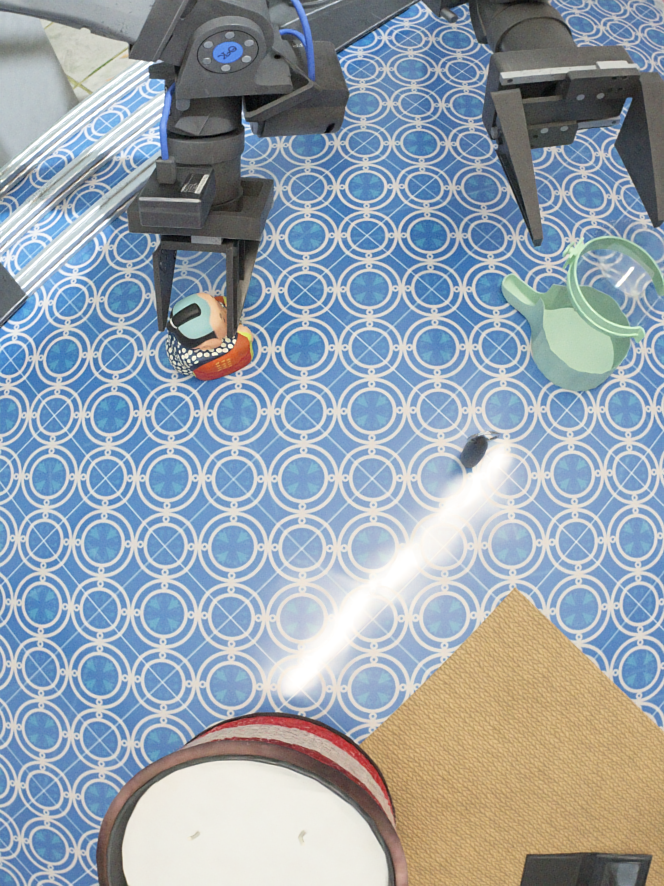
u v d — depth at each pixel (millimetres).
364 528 543
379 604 526
